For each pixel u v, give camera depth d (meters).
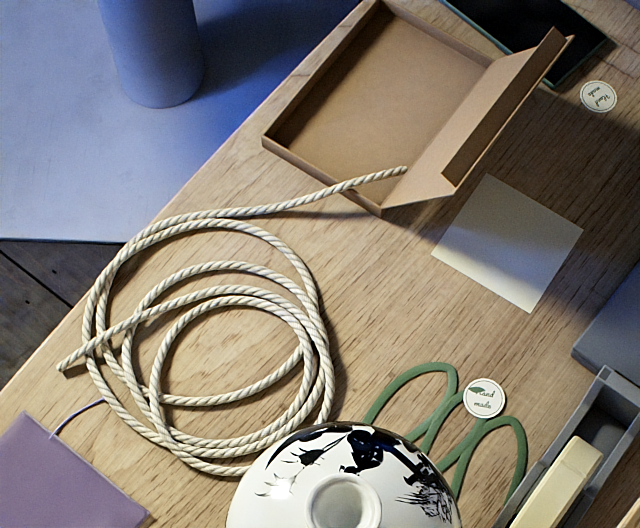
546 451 0.988
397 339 1.031
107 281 1.035
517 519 0.897
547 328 1.033
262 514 0.848
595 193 1.055
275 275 1.034
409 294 1.038
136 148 1.864
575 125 1.067
